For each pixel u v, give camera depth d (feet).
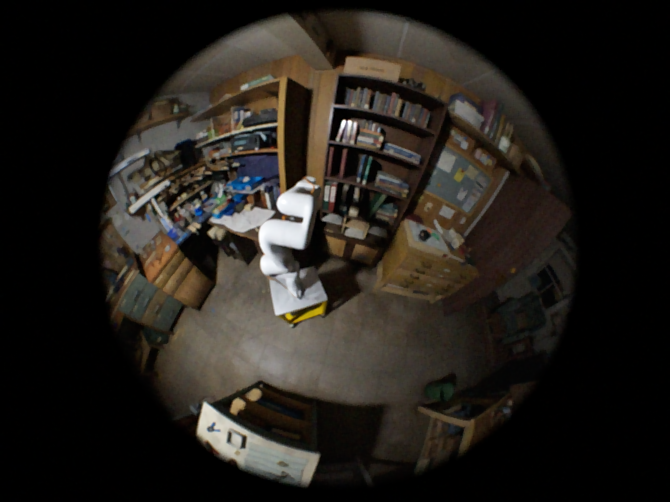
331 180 3.647
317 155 3.680
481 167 2.184
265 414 0.992
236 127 2.071
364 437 1.218
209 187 3.973
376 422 1.637
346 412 1.942
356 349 3.502
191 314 2.741
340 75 1.219
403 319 4.368
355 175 3.822
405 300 4.968
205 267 3.873
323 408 1.994
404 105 1.756
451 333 3.864
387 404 2.111
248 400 1.109
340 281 5.241
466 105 0.929
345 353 3.378
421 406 1.786
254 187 3.730
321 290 2.838
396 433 1.197
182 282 2.252
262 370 2.495
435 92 1.276
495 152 1.383
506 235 2.135
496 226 2.579
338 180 3.275
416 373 2.841
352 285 5.191
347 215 4.109
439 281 3.489
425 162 2.296
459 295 3.989
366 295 4.959
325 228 4.740
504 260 2.160
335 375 2.833
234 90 1.582
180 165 2.206
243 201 3.817
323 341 3.574
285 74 1.502
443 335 3.835
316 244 5.667
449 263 2.901
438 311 4.658
